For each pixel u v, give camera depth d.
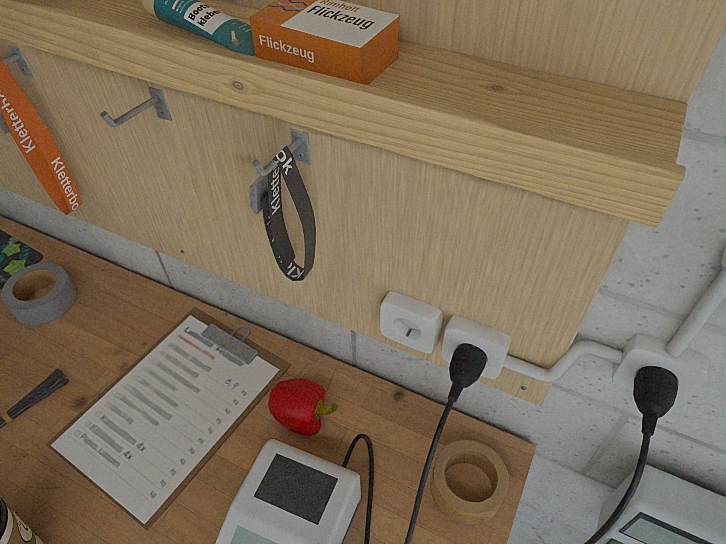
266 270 0.834
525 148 0.344
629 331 0.612
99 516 0.781
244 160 0.679
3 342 0.978
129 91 0.688
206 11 0.467
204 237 0.850
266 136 0.631
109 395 0.903
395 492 0.799
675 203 0.483
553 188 0.355
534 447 0.842
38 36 0.488
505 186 0.528
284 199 0.696
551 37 0.415
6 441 0.856
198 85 0.438
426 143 0.376
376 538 0.758
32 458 0.838
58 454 0.838
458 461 0.820
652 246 0.523
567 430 0.799
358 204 0.640
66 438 0.854
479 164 0.368
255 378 0.921
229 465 0.828
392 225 0.638
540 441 0.853
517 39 0.428
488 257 0.603
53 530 0.769
